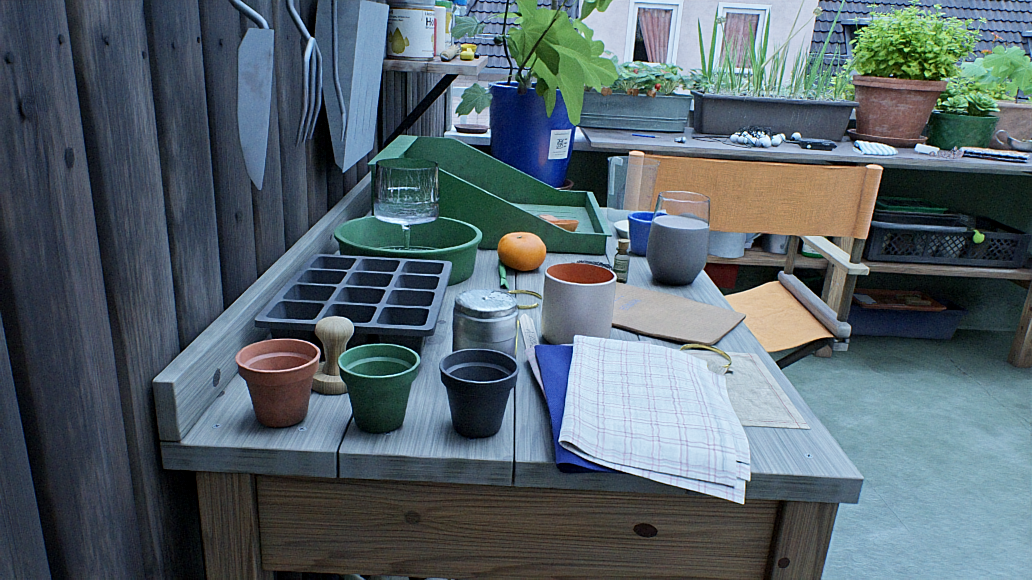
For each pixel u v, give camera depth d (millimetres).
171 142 615
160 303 600
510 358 649
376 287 832
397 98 1775
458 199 1152
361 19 1002
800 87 3282
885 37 2901
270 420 627
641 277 1085
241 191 769
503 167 1460
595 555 658
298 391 622
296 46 933
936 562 1763
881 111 2881
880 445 2272
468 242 1008
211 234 698
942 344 3092
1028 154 2919
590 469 588
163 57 593
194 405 626
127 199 542
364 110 1135
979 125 2836
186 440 607
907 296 3159
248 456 607
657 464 593
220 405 664
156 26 581
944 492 2047
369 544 656
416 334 725
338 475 632
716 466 596
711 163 1741
